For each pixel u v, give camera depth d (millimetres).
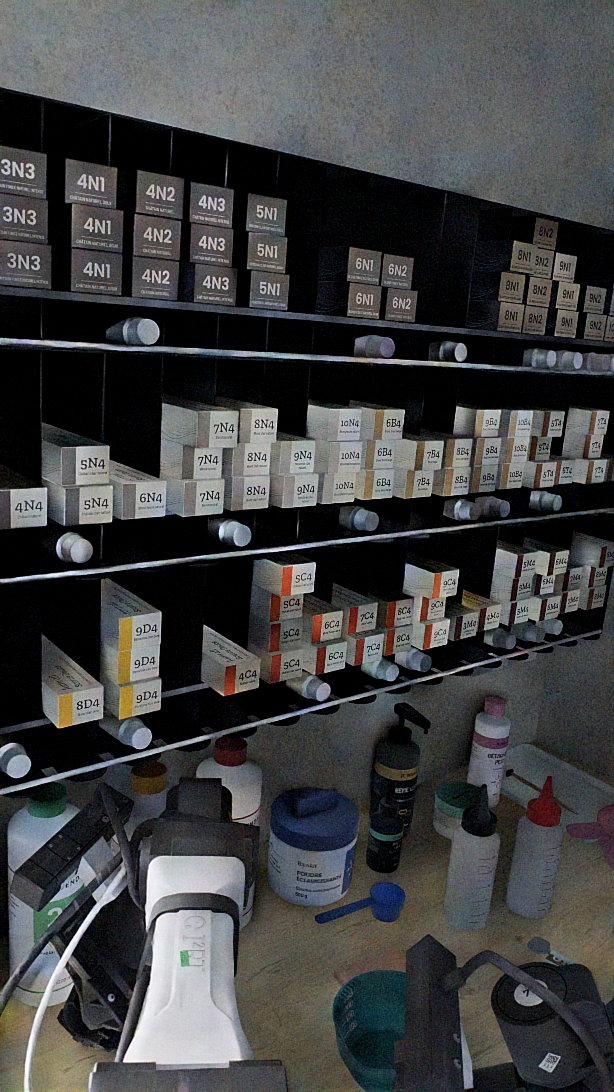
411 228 974
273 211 773
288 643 910
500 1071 600
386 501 1050
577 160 1267
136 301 740
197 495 786
